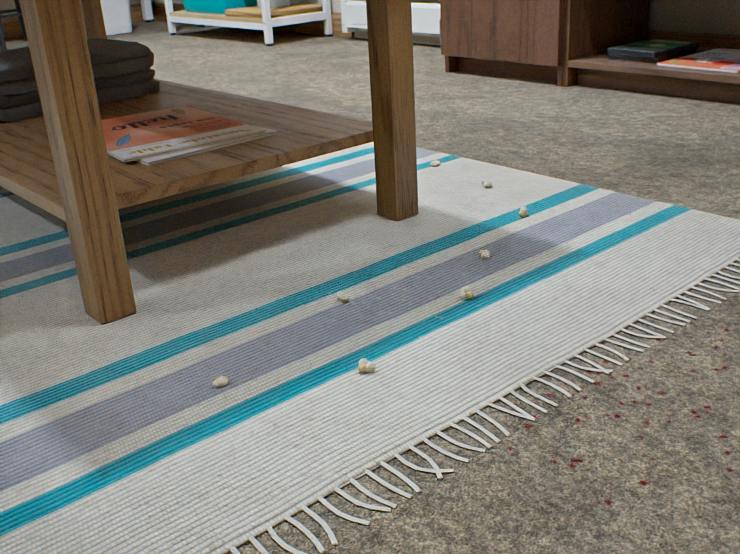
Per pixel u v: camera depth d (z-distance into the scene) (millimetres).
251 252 1128
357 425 722
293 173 1483
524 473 655
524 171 1416
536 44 2122
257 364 834
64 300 1011
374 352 844
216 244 1165
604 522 597
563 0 2043
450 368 805
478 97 2049
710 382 765
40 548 598
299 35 3465
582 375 784
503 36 2195
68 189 888
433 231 1165
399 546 586
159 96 1541
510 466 664
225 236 1193
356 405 752
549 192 1299
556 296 944
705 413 719
